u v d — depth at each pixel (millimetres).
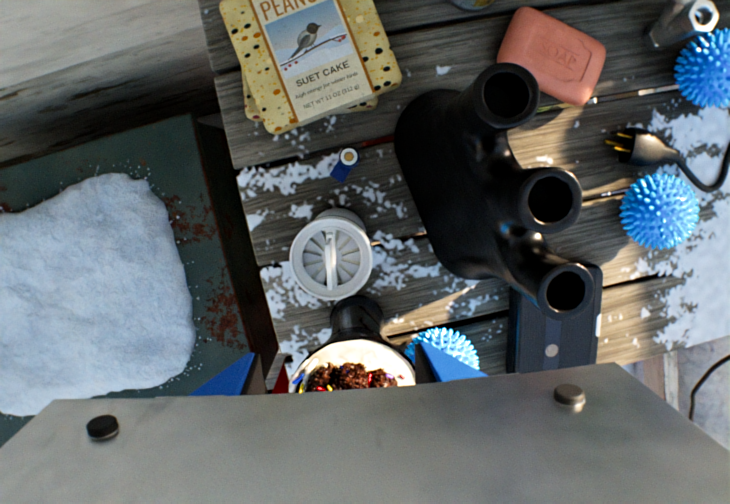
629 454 69
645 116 409
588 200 433
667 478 62
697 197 422
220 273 627
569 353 414
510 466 70
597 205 423
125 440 80
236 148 410
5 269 593
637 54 399
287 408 91
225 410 91
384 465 72
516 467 69
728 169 411
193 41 584
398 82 345
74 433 81
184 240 619
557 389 88
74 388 635
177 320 622
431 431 81
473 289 435
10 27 396
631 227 389
